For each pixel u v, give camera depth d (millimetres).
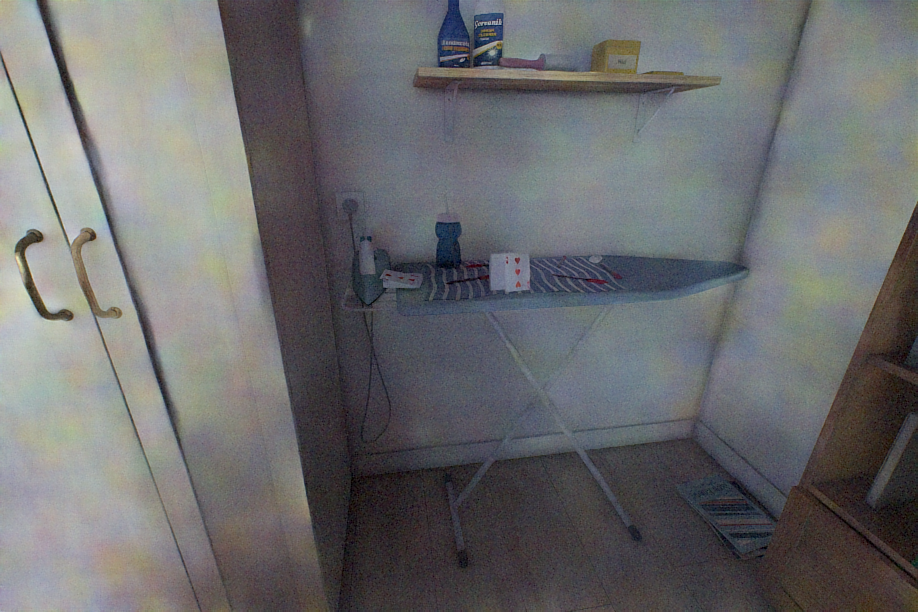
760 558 1264
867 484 981
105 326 657
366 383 1436
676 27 1167
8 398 683
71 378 679
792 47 1240
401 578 1204
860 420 927
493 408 1566
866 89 1076
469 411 1553
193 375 720
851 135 1117
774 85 1274
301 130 999
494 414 1578
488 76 965
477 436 1604
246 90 613
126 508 790
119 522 809
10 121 540
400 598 1151
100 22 523
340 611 1118
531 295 950
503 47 1031
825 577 946
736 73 1242
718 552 1283
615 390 1630
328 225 1216
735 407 1557
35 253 602
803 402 1293
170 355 700
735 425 1562
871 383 887
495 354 1477
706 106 1265
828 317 1203
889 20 1020
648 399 1676
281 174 787
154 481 782
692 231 1419
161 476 776
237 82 580
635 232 1386
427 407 1515
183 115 575
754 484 1478
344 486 1367
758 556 1265
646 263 1210
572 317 1471
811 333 1255
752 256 1446
